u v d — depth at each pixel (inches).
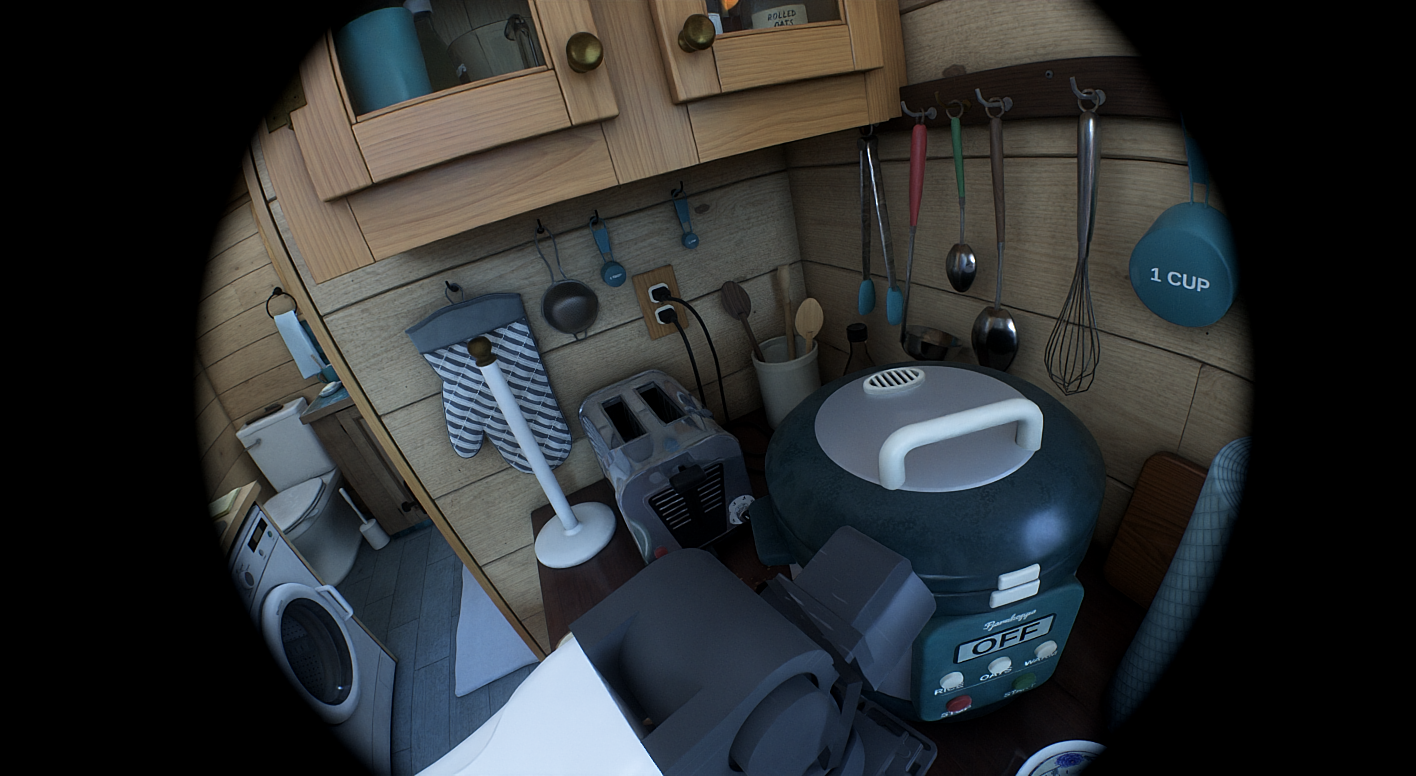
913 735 9.89
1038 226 17.18
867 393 16.41
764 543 15.45
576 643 6.08
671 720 4.89
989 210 18.91
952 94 17.41
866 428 14.63
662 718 5.42
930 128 19.82
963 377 15.99
